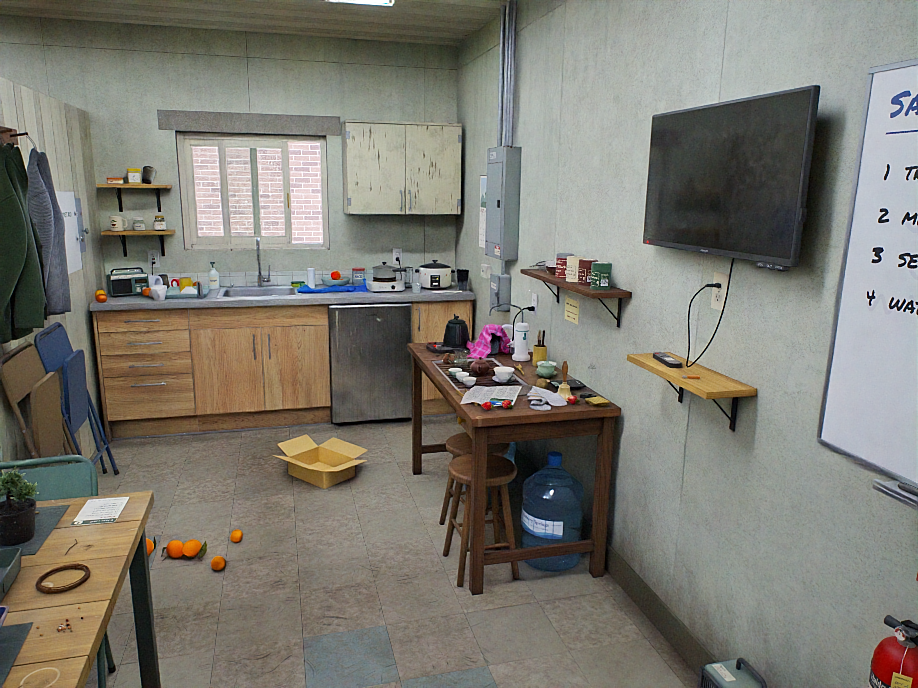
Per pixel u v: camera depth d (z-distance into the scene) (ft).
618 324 8.962
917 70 4.656
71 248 11.207
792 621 6.120
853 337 5.277
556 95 10.616
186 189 15.382
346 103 15.619
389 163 15.172
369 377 15.006
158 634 8.105
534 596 8.967
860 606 5.379
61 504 6.032
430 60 15.883
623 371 8.936
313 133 15.570
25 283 8.934
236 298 14.132
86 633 4.310
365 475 12.658
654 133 7.441
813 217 5.666
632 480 8.836
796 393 5.945
